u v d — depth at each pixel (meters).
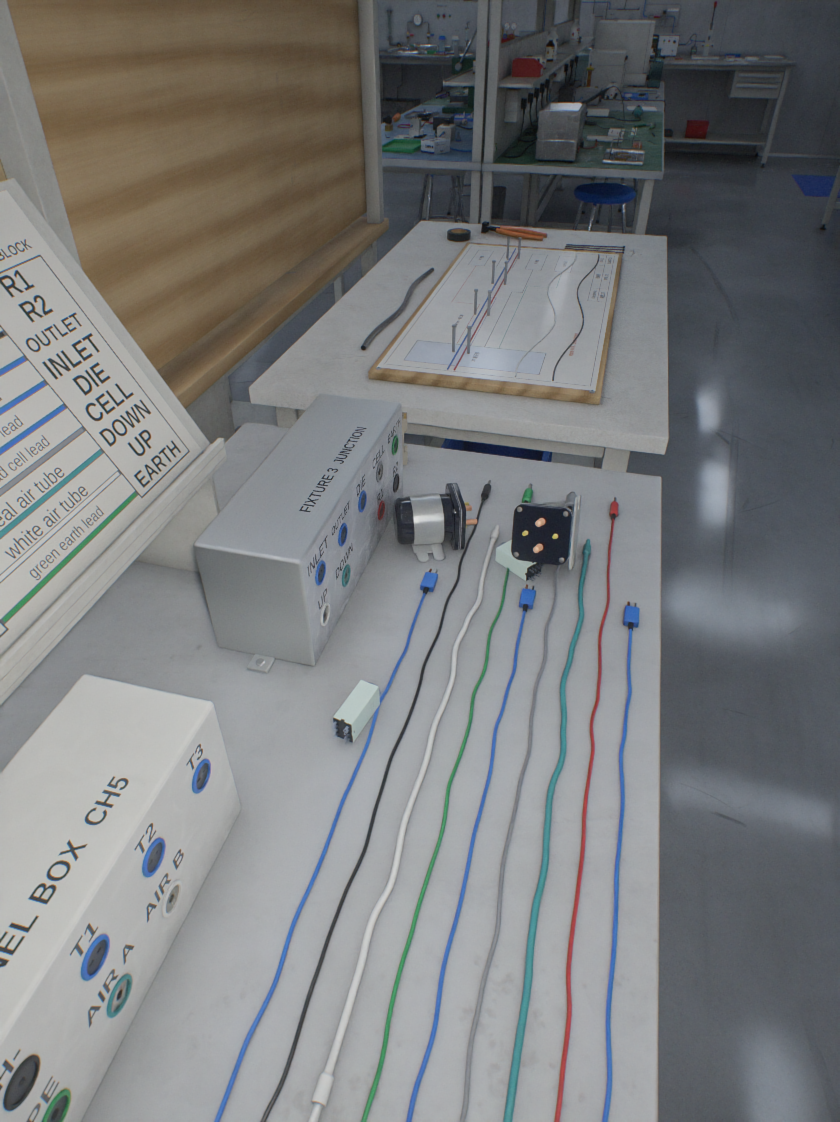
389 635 0.842
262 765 0.702
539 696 0.769
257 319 1.505
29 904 0.446
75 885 0.455
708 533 2.340
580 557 0.956
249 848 0.635
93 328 0.728
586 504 1.054
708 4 6.916
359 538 0.889
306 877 0.614
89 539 0.660
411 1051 0.513
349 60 1.807
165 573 0.933
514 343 1.360
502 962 0.560
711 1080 1.172
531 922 0.578
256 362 3.415
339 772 0.696
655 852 0.631
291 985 0.548
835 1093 1.158
